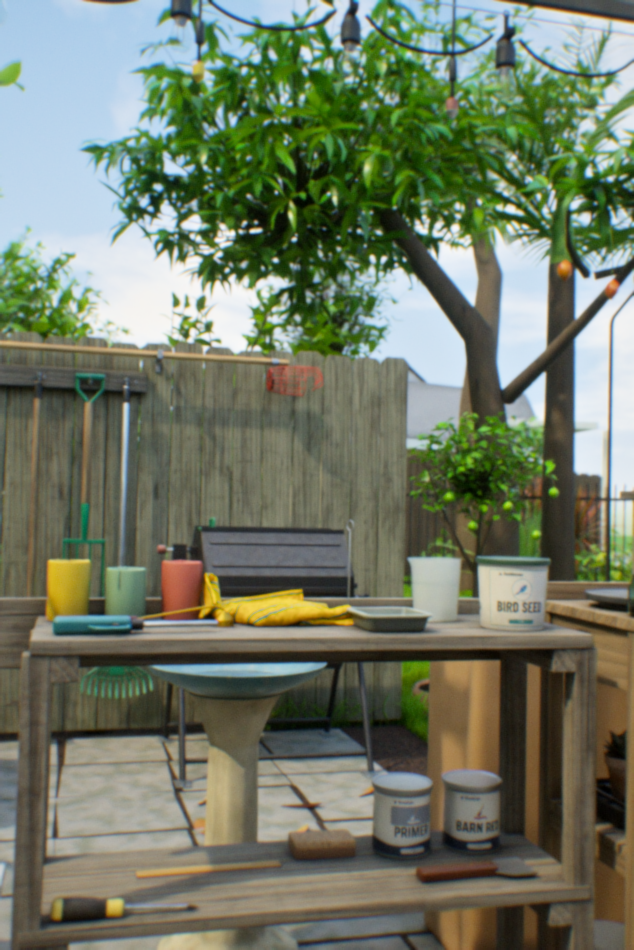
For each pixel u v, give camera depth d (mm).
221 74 5365
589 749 1582
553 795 1843
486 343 6103
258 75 5930
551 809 1826
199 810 3269
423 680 5284
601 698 2218
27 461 4241
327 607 1693
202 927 1412
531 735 2174
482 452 5178
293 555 3842
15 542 4219
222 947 2093
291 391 4552
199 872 1578
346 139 5820
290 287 6562
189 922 1407
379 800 1690
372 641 1491
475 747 2150
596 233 7692
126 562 4336
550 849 1838
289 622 1580
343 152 5074
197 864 1618
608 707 2226
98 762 3841
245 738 2144
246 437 4492
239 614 1591
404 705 4748
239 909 1443
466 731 2211
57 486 4270
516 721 1824
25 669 1363
